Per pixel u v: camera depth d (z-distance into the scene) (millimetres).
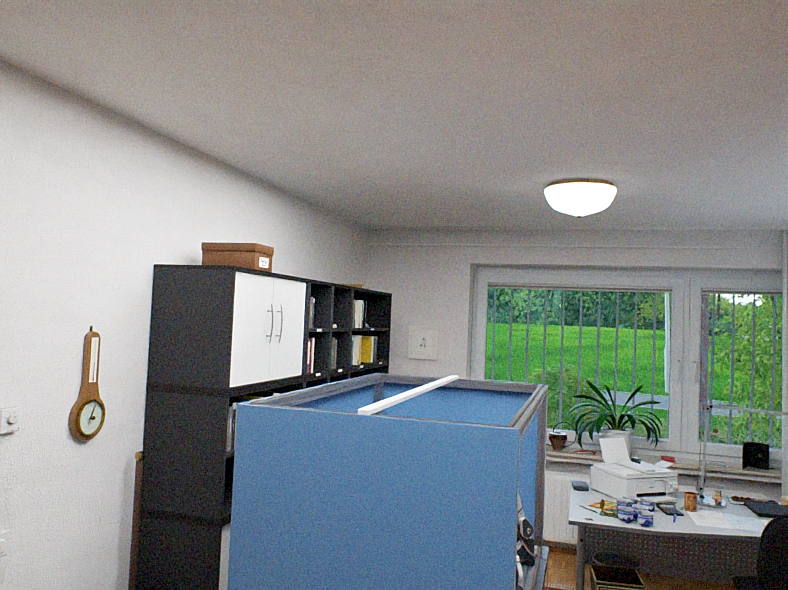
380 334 5007
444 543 1822
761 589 3346
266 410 2006
